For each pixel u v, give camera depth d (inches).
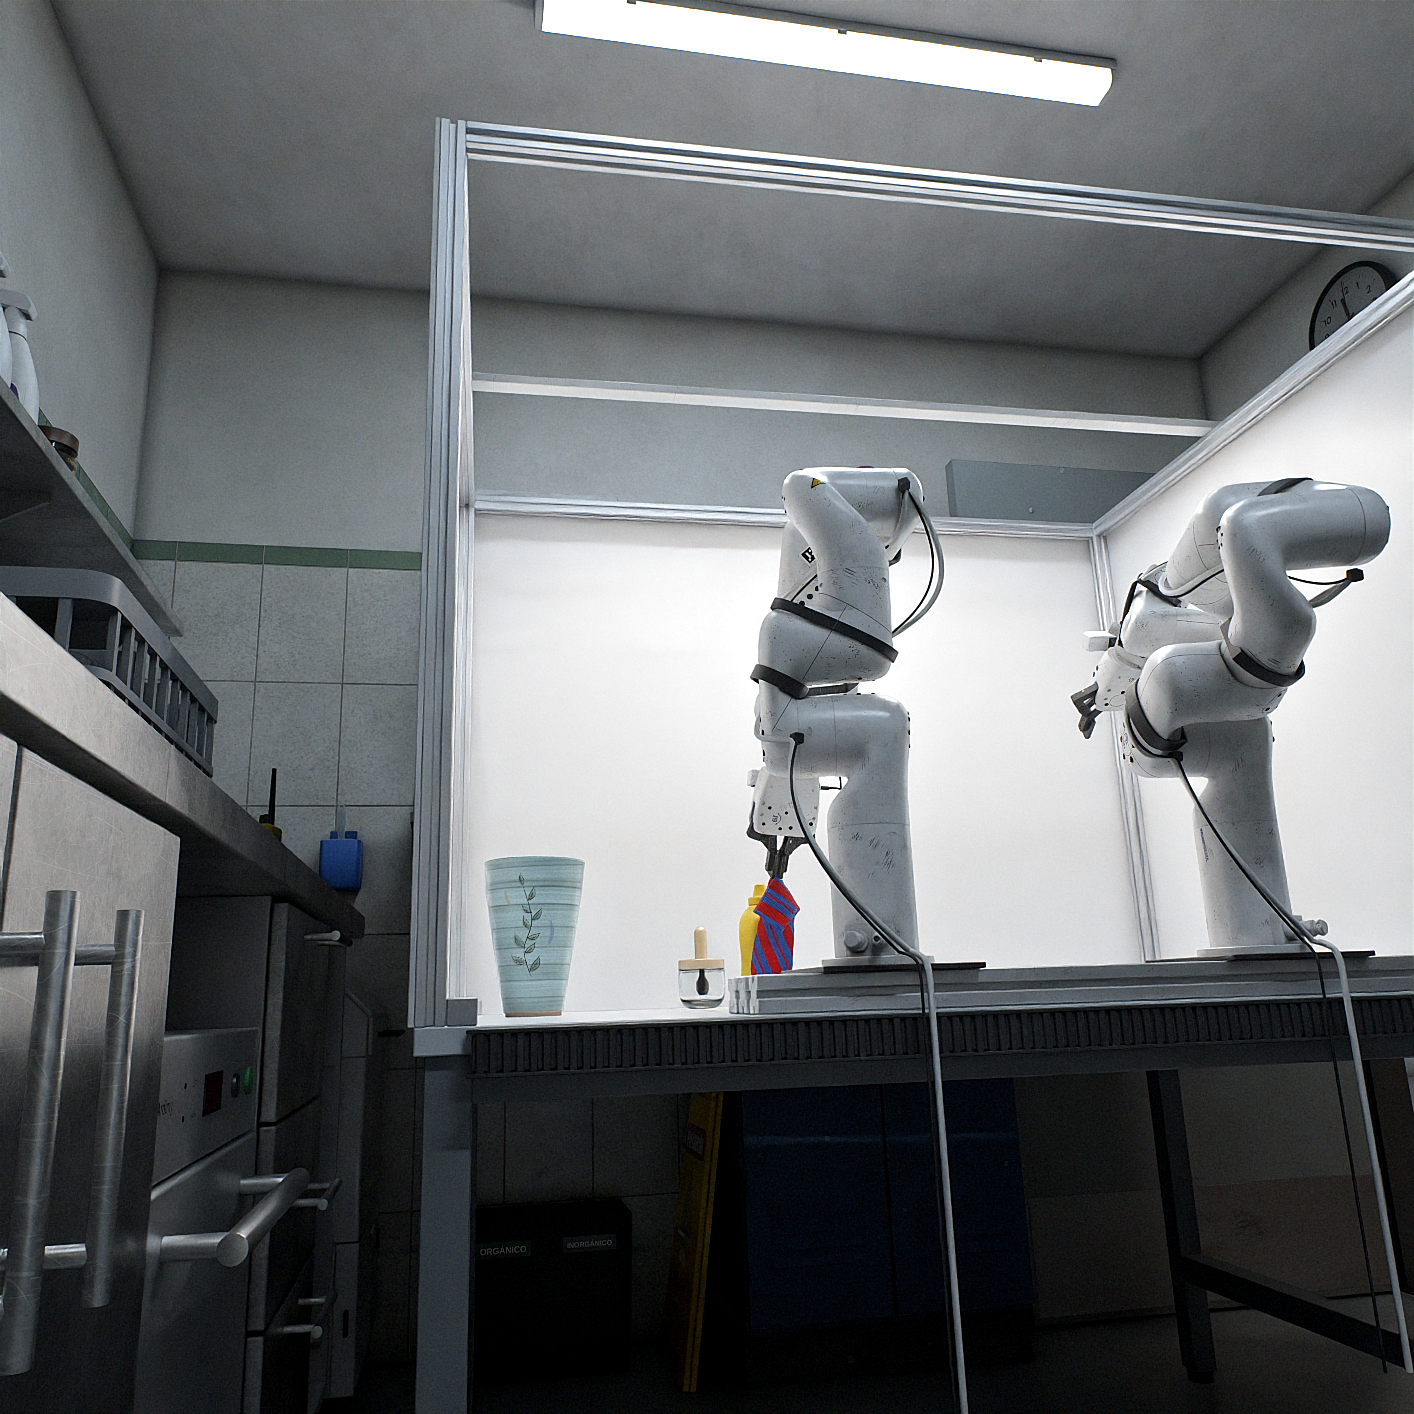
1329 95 98.30
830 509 52.44
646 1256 101.71
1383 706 70.61
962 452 129.50
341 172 103.46
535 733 89.98
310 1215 59.01
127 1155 26.36
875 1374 88.61
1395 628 69.76
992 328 131.40
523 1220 99.36
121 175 102.91
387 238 112.55
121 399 104.16
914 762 95.16
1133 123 100.76
